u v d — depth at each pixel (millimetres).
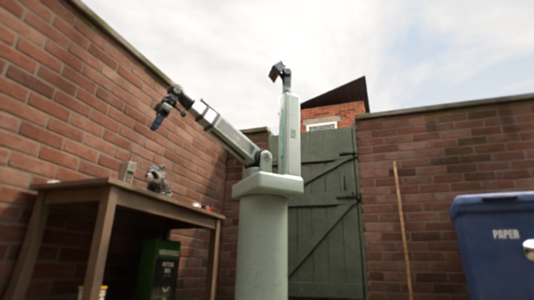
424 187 2721
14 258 1420
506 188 2533
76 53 1801
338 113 8653
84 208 1694
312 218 2933
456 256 2490
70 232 1671
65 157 1681
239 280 1651
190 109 1708
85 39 1869
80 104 1798
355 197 2844
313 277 2772
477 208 2030
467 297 2384
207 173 3017
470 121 2777
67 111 1717
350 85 8861
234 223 3157
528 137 2598
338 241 2799
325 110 8805
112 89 2032
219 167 3254
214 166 3159
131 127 2155
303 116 8960
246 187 1748
